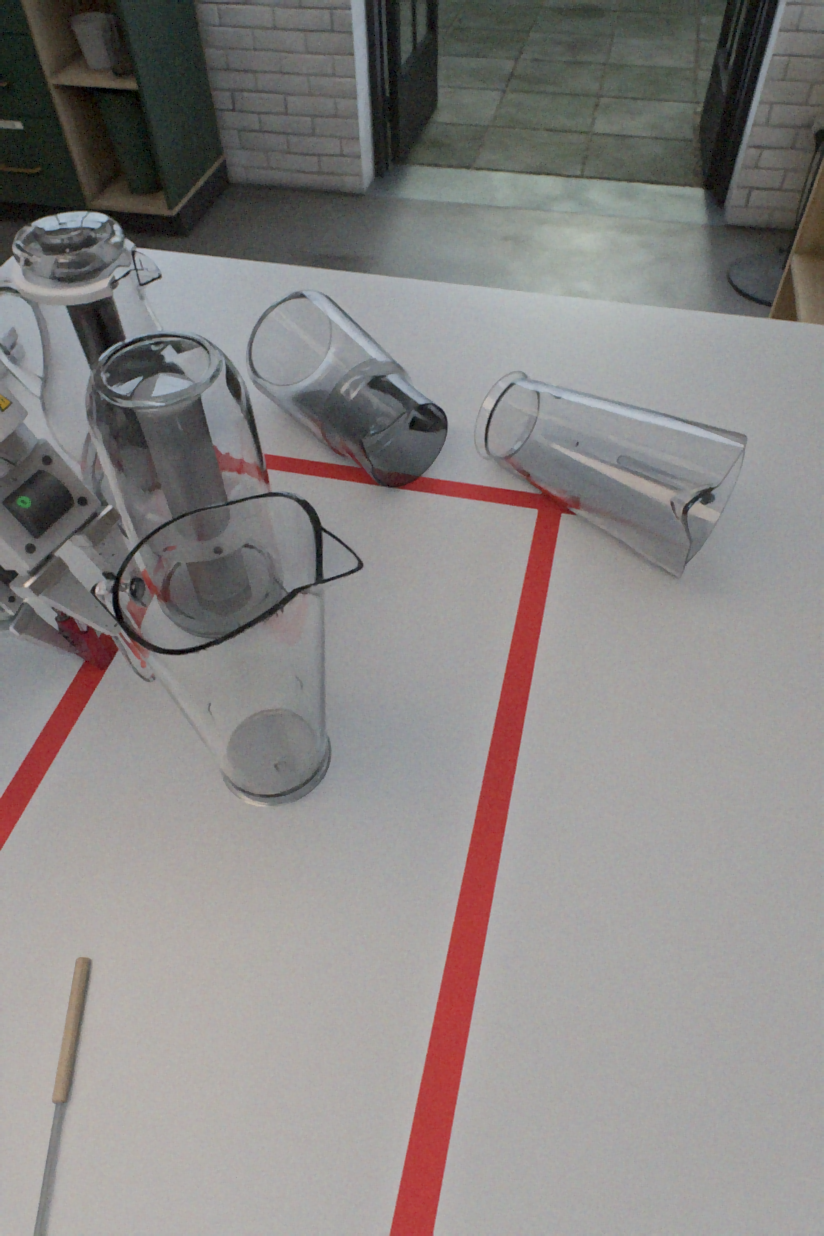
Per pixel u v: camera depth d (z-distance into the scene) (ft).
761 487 2.914
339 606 2.595
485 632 2.520
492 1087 1.741
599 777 2.200
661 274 9.329
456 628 2.531
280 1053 1.789
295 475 2.996
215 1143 1.685
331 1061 1.777
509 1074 1.756
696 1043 1.788
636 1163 1.652
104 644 2.513
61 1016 1.844
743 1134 1.680
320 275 3.905
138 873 2.052
